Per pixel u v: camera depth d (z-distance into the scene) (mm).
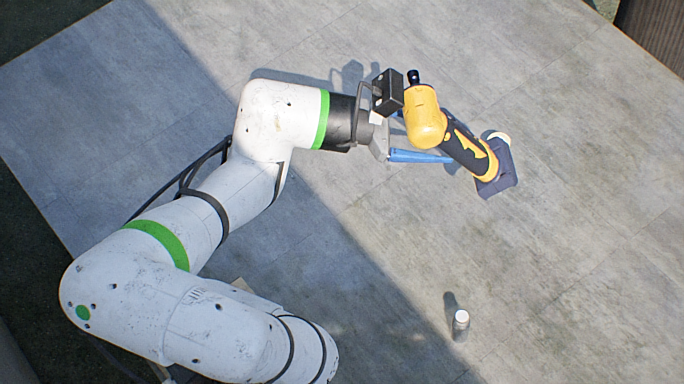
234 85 2128
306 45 2173
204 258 1344
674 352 1748
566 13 2171
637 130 1998
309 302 1847
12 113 2128
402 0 2222
